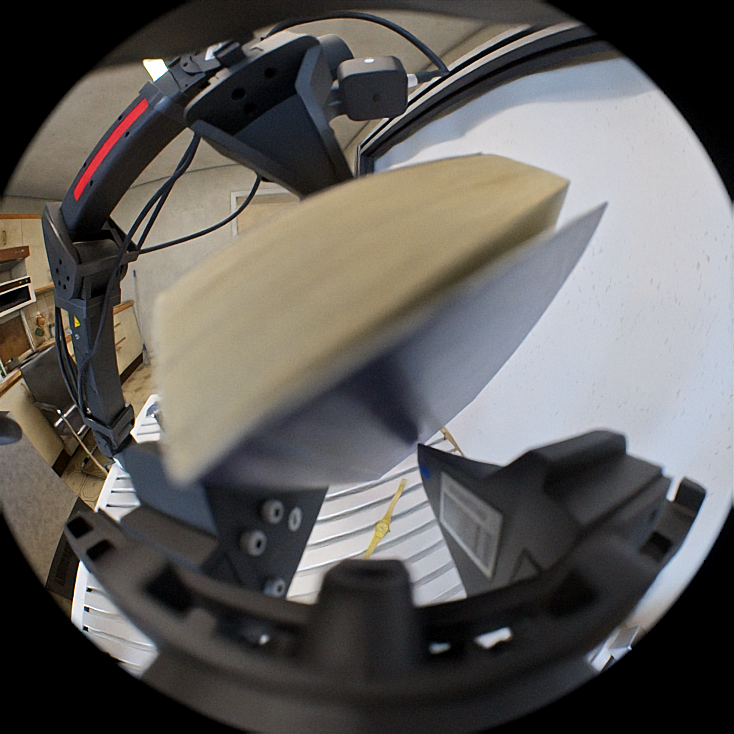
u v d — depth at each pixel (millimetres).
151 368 2130
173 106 64
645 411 91
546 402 204
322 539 218
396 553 202
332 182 65
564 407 184
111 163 66
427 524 245
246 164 60
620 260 104
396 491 287
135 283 1901
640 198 64
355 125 1401
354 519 246
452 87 144
